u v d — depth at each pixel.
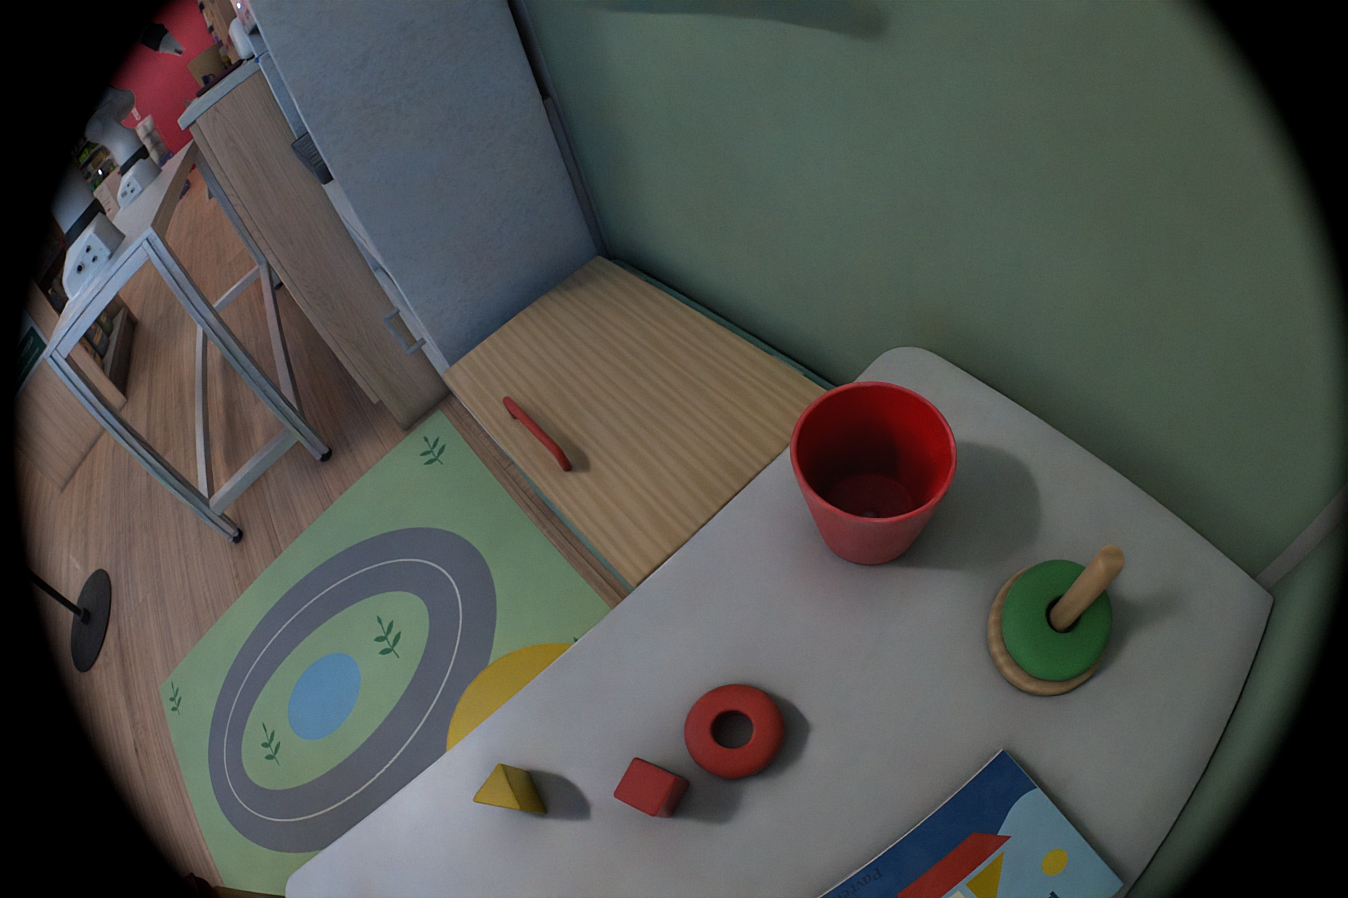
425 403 1.341
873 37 0.378
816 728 0.373
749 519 0.478
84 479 1.704
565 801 0.370
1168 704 0.305
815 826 0.332
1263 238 0.224
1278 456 0.288
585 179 0.908
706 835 0.342
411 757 0.877
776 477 0.495
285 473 1.352
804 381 0.727
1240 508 0.345
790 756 0.365
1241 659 0.296
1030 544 0.412
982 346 0.521
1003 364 0.513
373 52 0.571
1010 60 0.306
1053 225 0.374
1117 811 0.273
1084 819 0.280
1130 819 0.265
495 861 0.345
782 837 0.332
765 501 0.484
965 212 0.436
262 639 1.065
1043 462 0.449
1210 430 0.344
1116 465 0.459
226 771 0.873
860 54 0.400
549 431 0.759
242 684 1.002
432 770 0.395
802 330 0.747
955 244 0.468
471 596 1.051
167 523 1.364
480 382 0.839
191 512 1.362
